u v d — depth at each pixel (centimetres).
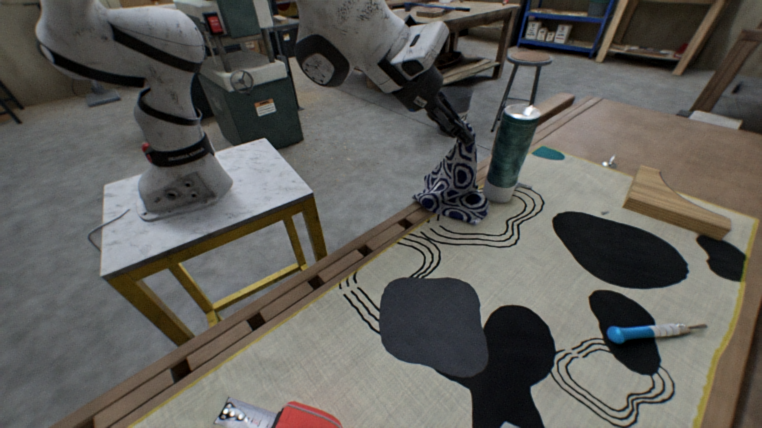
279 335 41.8
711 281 46.0
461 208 59.9
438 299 45.3
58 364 127.1
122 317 143.2
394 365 38.2
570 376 36.5
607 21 419.4
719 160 71.7
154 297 67.2
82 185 232.7
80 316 144.4
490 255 51.5
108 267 58.1
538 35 491.7
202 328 137.4
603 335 40.2
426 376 37.1
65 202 216.3
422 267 50.1
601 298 44.5
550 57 235.2
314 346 40.5
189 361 39.6
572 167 71.4
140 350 130.5
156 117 59.4
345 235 180.3
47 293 155.4
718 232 51.7
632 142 79.7
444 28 38.5
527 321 42.1
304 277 49.5
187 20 54.8
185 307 146.2
